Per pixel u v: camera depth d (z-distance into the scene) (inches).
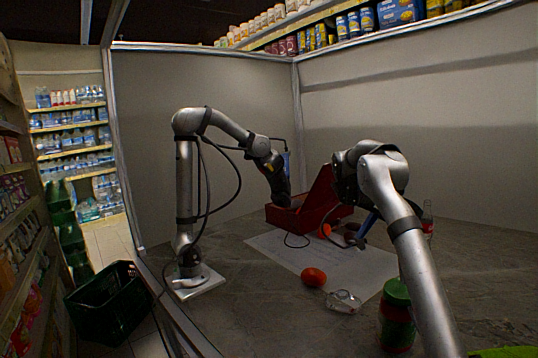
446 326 9.52
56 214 59.98
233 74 45.79
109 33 25.82
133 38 141.87
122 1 20.37
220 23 144.21
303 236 38.02
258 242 38.31
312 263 30.79
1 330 23.26
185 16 126.67
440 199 38.85
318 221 40.50
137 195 37.33
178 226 26.55
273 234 40.71
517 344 14.77
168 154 39.90
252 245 37.48
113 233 126.89
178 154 25.31
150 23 126.57
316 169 58.15
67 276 67.11
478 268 23.99
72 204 63.41
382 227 38.57
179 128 24.10
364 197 25.38
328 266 29.67
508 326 16.25
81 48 132.92
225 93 45.28
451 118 34.59
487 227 32.81
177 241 26.50
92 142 132.03
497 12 26.72
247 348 18.66
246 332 20.46
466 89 31.82
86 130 129.47
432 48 33.70
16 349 28.87
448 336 9.26
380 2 40.62
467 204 35.54
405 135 41.09
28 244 44.03
